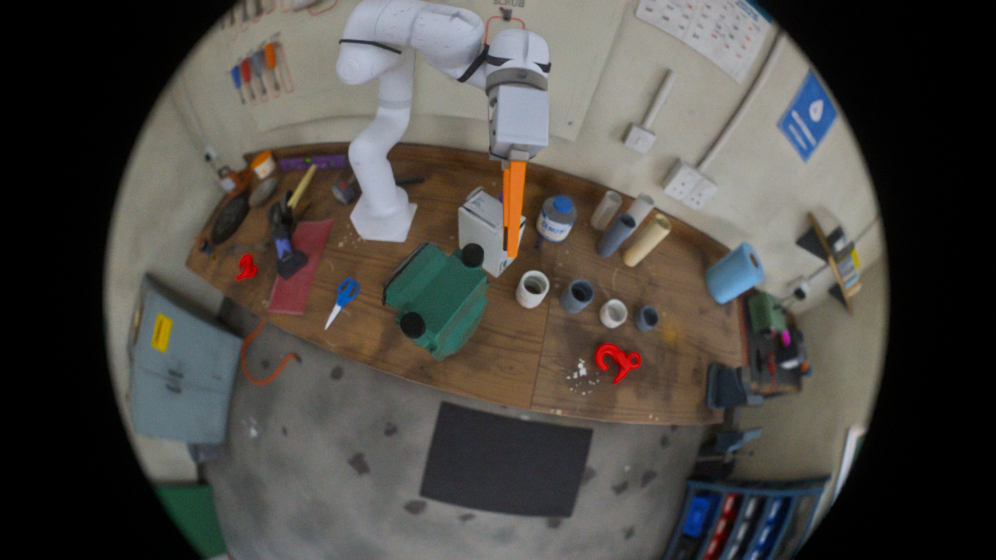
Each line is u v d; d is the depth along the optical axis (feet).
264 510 2.395
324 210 2.074
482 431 4.086
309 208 2.073
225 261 1.719
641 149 1.651
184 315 1.981
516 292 1.884
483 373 1.674
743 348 2.123
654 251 2.283
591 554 3.062
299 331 1.607
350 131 2.095
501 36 0.600
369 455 3.648
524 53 0.624
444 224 2.110
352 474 3.424
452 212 2.170
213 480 2.061
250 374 3.721
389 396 4.150
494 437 4.069
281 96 1.376
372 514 3.135
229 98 1.097
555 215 1.891
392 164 2.384
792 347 1.806
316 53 1.027
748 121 0.907
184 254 2.303
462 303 1.139
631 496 3.670
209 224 1.879
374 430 3.858
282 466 3.102
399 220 1.887
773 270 2.118
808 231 1.217
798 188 0.984
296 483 3.029
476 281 1.187
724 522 1.946
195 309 2.837
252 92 1.073
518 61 0.639
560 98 1.465
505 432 4.118
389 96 1.209
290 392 3.812
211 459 2.251
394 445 3.805
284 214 1.791
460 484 3.648
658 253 2.281
